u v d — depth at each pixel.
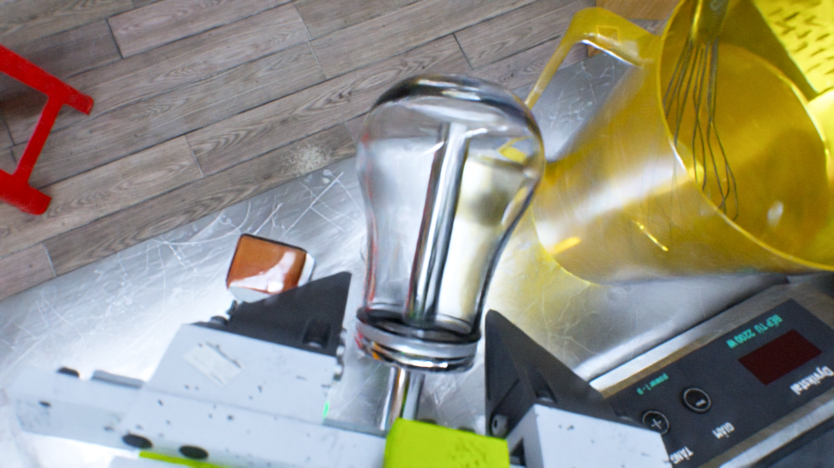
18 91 1.256
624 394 0.401
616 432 0.142
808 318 0.421
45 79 1.113
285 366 0.125
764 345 0.410
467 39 1.423
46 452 0.401
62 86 1.164
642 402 0.394
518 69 1.421
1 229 1.185
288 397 0.119
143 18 1.332
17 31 1.288
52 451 0.401
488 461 0.110
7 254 1.175
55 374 0.116
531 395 0.148
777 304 0.435
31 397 0.112
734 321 0.431
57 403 0.113
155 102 1.288
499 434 0.156
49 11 1.308
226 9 1.363
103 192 1.228
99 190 1.228
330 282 0.180
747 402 0.380
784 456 0.356
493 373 0.181
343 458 0.111
